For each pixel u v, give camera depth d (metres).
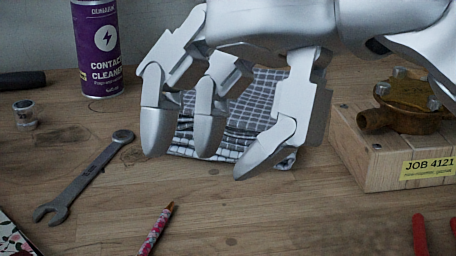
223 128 0.378
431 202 0.570
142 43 0.897
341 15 0.267
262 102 0.638
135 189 0.585
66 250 0.498
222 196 0.575
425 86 0.609
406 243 0.512
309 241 0.513
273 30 0.282
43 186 0.587
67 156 0.642
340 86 0.829
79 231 0.522
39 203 0.560
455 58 0.237
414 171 0.577
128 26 0.877
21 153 0.647
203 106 0.367
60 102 0.769
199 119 0.369
